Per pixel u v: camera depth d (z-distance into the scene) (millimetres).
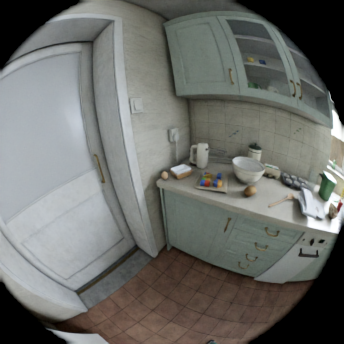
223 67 453
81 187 729
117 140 628
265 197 495
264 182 610
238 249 618
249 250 550
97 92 572
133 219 953
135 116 623
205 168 877
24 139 355
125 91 511
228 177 730
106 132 671
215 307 515
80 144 676
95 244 889
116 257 1101
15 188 341
